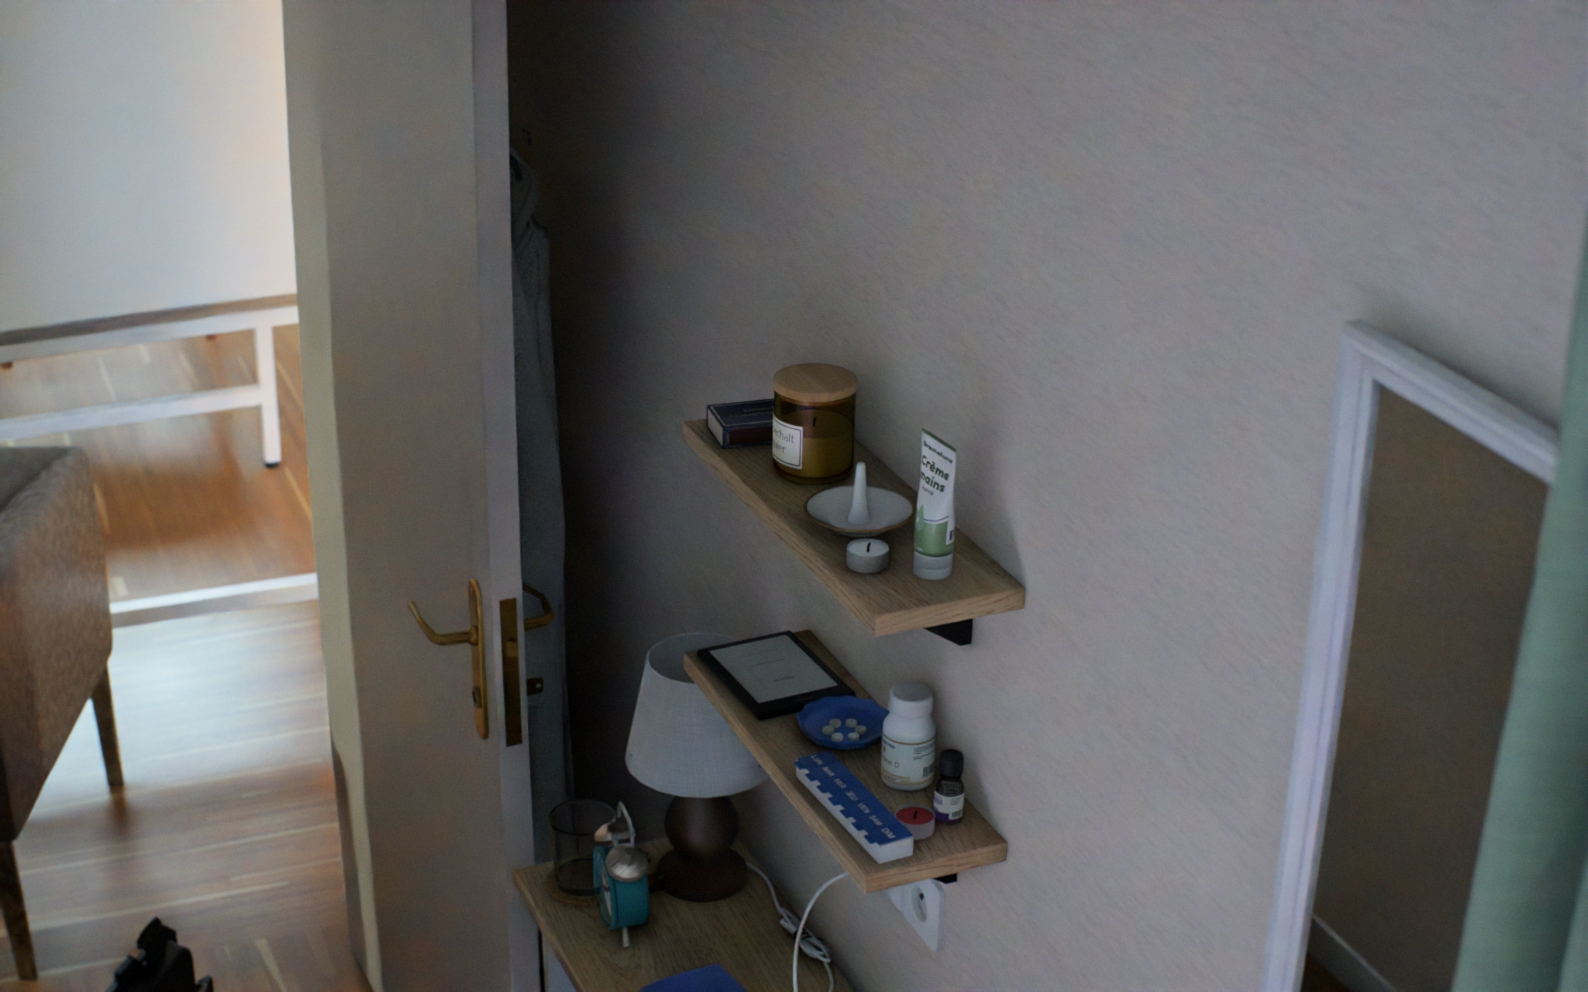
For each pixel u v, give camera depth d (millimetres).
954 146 2068
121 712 4694
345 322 3184
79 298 4325
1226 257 1687
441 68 2566
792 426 2241
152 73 4203
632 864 2591
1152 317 1799
